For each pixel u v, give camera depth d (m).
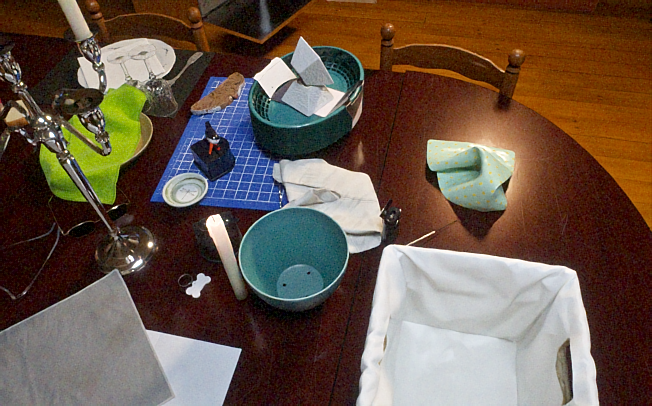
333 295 0.854
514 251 0.897
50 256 0.939
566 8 2.897
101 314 0.846
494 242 0.912
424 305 0.728
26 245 0.959
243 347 0.798
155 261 0.919
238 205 0.999
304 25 2.923
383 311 0.609
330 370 0.766
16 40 1.488
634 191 1.949
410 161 1.064
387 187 1.017
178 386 0.760
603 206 0.957
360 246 0.911
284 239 0.873
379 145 1.103
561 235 0.916
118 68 1.330
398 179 1.030
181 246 0.940
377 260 0.898
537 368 0.659
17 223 0.998
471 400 0.711
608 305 0.817
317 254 0.879
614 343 0.773
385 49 1.278
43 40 1.481
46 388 0.766
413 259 0.664
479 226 0.939
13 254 0.946
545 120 1.133
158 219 0.988
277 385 0.754
